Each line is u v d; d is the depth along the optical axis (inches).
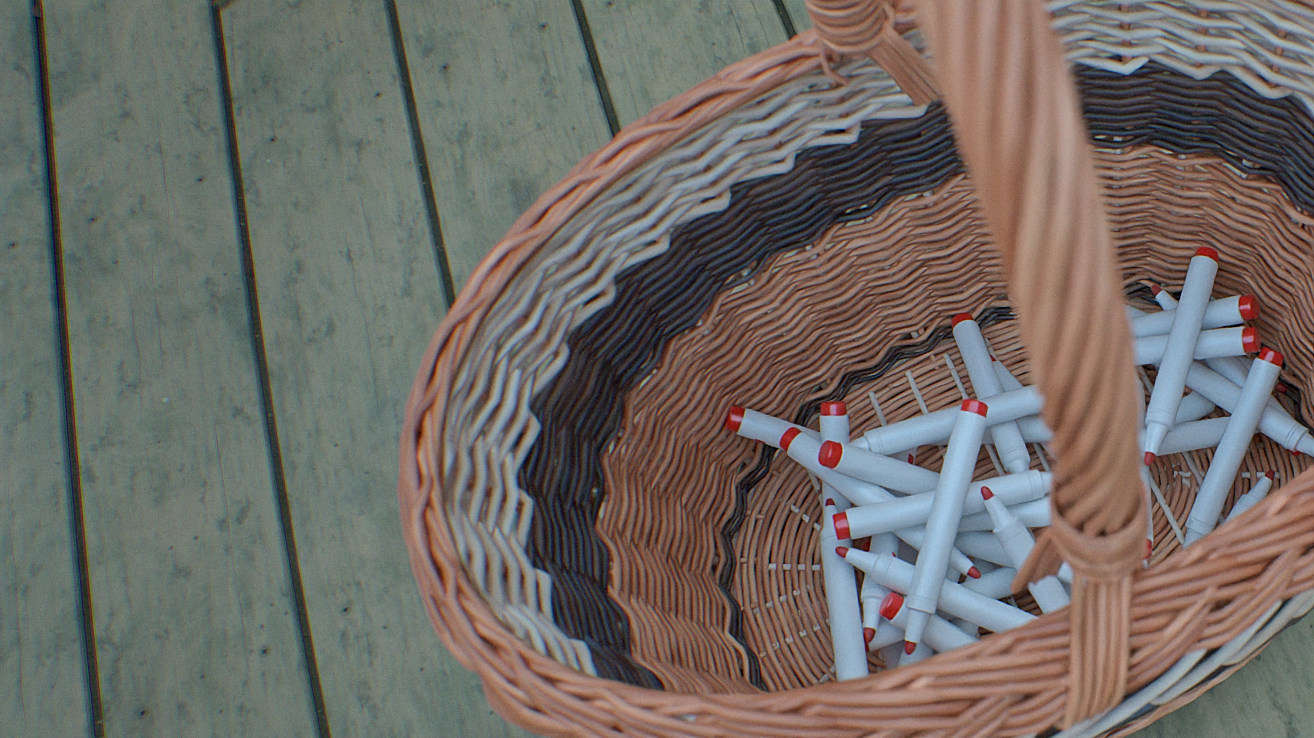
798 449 22.92
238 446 27.26
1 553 26.38
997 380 24.93
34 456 27.34
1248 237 23.41
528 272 16.19
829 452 21.87
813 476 25.70
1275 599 14.09
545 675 13.46
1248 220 22.90
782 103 17.40
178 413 27.67
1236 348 23.76
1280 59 18.32
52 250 29.76
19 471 27.19
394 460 26.96
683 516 22.83
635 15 31.80
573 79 31.01
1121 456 9.69
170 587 25.94
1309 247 22.11
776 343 23.20
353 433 27.27
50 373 28.22
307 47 32.01
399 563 25.99
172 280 29.17
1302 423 25.35
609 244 17.49
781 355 23.73
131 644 25.44
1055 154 7.28
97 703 25.03
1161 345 24.35
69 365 28.41
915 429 23.11
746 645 24.21
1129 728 22.63
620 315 18.81
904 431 23.04
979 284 25.37
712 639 22.23
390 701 24.80
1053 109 7.13
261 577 25.97
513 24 31.90
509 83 31.08
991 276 25.28
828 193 20.43
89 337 28.61
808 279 22.69
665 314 19.95
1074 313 8.00
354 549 26.15
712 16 31.65
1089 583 13.04
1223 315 24.20
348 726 24.60
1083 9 18.01
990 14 6.76
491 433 16.35
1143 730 24.21
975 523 23.04
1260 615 14.08
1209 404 25.47
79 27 32.74
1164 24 18.44
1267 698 24.37
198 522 26.54
